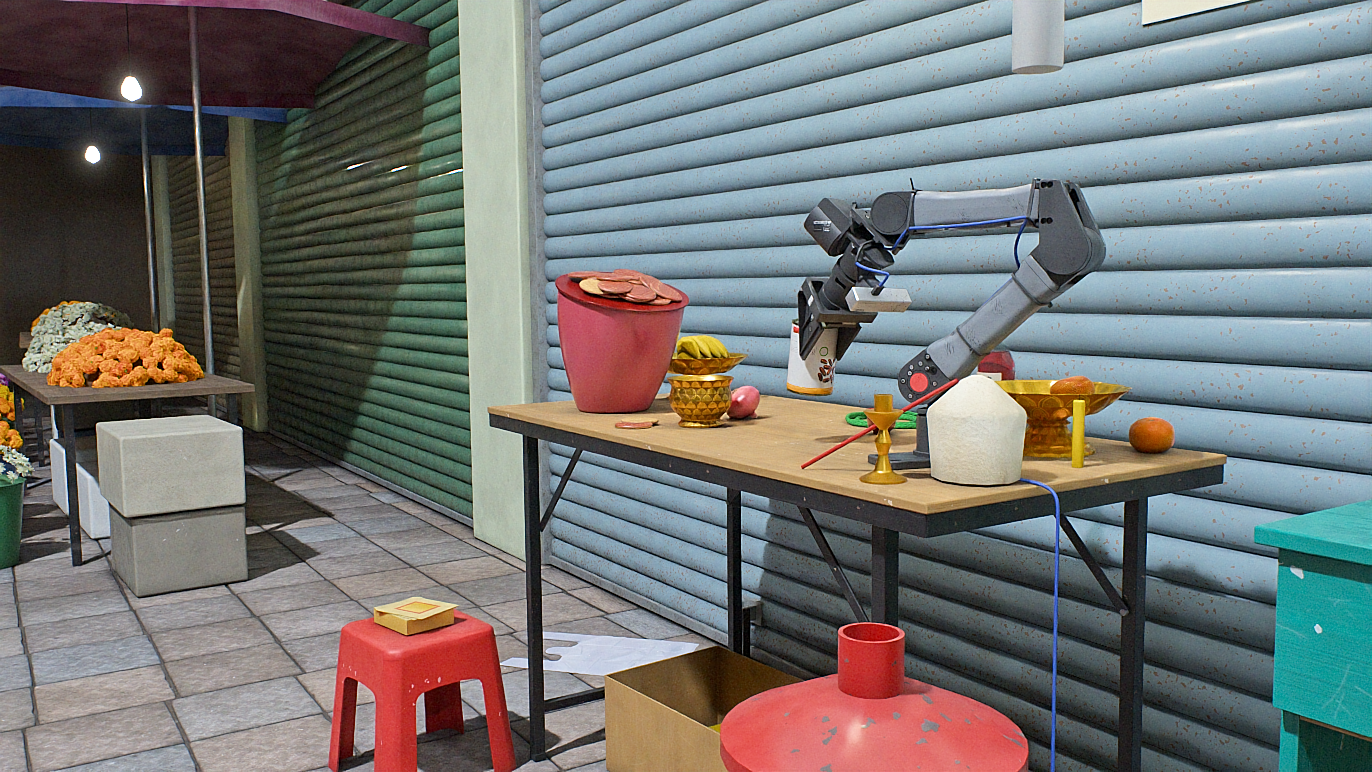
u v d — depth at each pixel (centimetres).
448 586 368.8
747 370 289.1
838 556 262.4
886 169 242.7
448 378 471.2
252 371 767.8
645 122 326.0
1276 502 172.9
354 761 232.9
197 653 303.2
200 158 504.0
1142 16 186.6
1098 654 202.5
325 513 492.4
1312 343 166.5
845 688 116.4
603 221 348.6
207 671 288.8
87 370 420.1
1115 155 193.1
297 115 654.1
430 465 496.4
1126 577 167.5
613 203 343.9
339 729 226.5
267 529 458.1
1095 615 202.4
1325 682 101.1
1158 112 185.5
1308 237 166.2
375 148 535.0
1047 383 174.0
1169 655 190.0
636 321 208.3
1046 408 155.8
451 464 474.7
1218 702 182.9
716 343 242.8
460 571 387.4
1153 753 194.4
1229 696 181.4
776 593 283.8
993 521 133.2
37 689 277.4
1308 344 167.0
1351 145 160.4
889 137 241.0
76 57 549.6
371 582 374.6
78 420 580.2
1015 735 116.1
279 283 716.5
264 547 426.8
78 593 364.9
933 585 236.6
